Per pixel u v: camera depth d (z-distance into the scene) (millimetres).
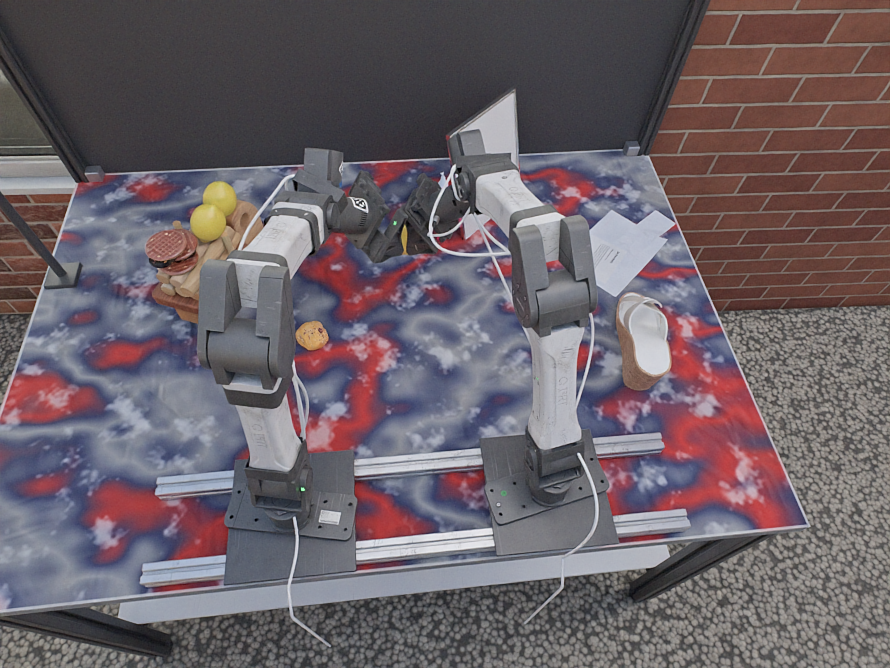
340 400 1084
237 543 906
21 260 1892
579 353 1155
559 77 1300
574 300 716
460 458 1003
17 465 1001
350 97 1286
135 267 1239
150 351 1129
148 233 1291
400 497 989
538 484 879
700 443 1059
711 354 1163
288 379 718
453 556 940
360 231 954
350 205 917
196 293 1043
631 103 1378
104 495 977
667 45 1264
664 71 1306
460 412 1078
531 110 1364
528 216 726
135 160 1365
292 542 909
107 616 1255
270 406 693
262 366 641
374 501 984
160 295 1067
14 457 1008
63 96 1217
